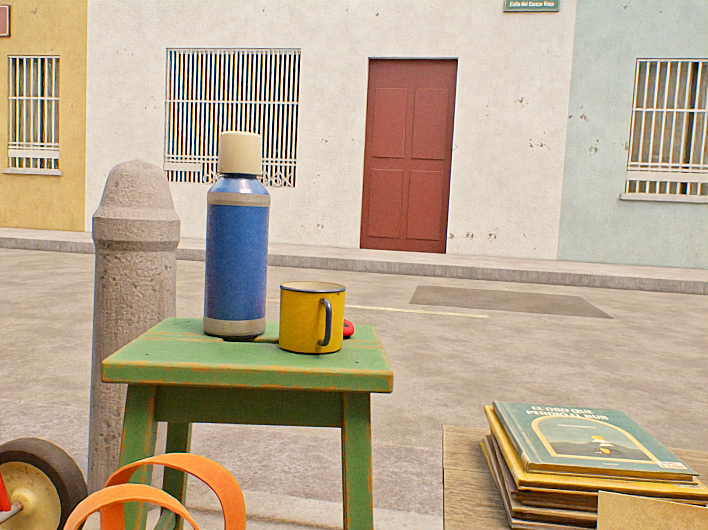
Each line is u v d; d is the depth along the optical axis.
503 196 7.391
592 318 3.855
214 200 0.796
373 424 1.729
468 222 7.487
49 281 4.312
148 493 0.469
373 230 7.795
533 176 7.312
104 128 8.250
